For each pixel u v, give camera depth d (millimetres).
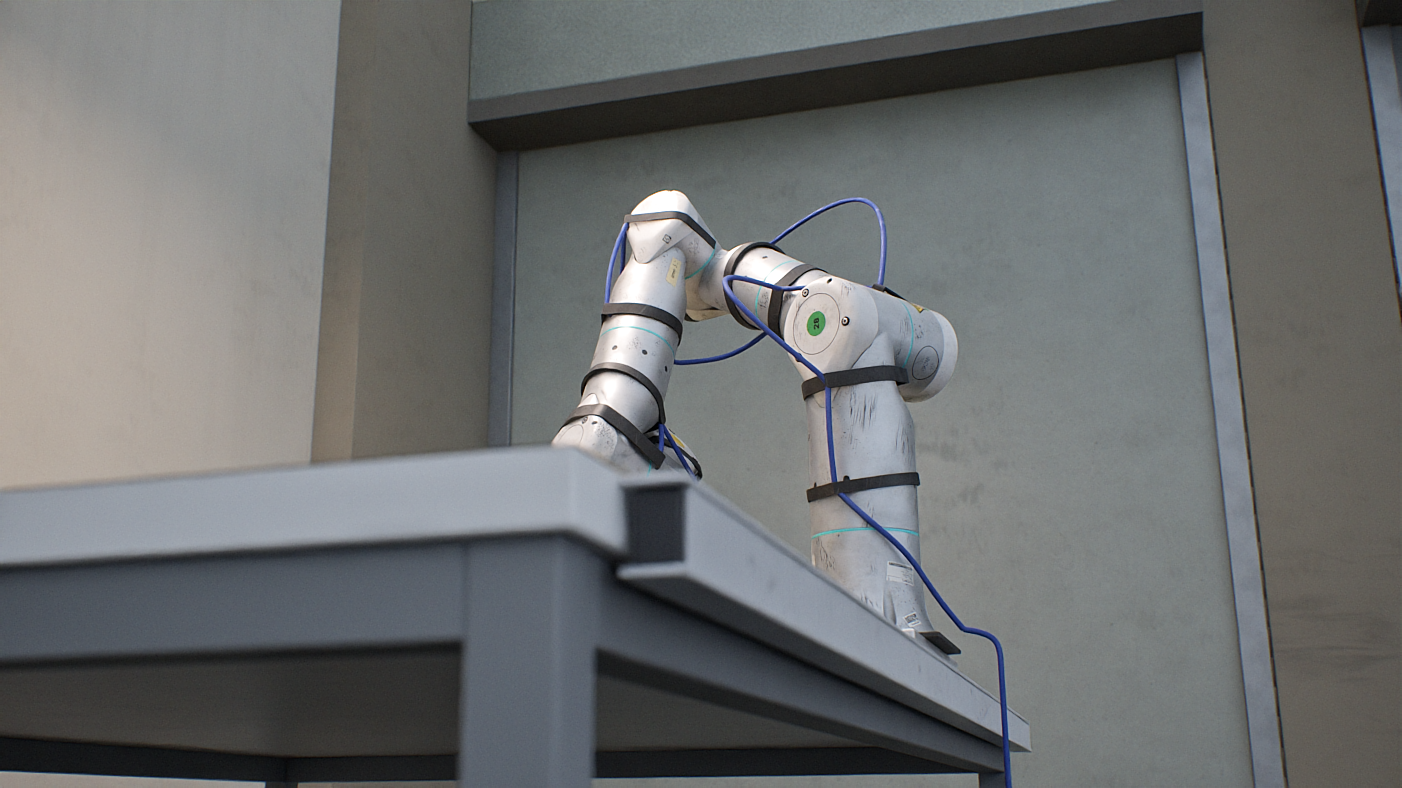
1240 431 3372
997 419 3565
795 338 1764
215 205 3012
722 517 692
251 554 644
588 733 613
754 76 3767
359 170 3442
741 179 3941
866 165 3843
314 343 3334
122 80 2761
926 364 1790
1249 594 3275
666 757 2417
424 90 3759
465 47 4027
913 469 1717
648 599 702
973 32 3618
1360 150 3463
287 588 633
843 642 937
